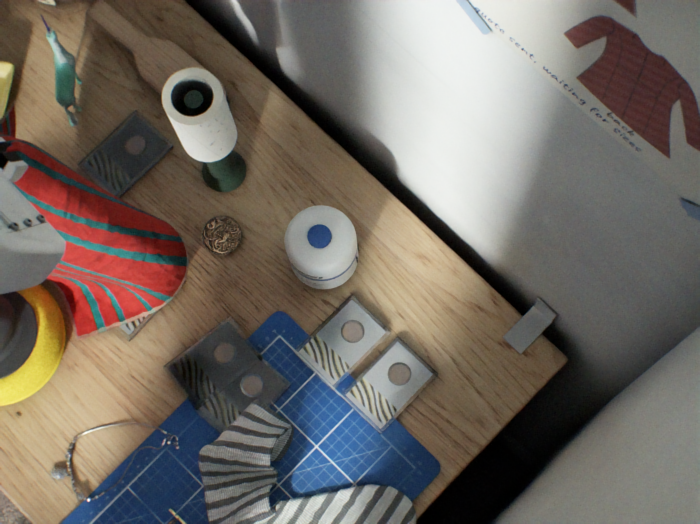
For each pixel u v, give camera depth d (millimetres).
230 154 1248
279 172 1304
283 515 1224
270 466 1201
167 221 1294
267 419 1234
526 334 1264
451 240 1339
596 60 724
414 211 1366
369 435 1243
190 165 1307
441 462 1239
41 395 1258
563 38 736
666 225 841
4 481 1240
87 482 1239
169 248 1214
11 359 1224
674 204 803
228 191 1296
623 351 1158
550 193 973
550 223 1031
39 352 1229
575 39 724
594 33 700
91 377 1260
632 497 353
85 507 1231
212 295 1277
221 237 1282
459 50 886
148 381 1259
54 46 1260
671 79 671
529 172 973
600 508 408
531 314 1268
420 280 1279
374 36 1008
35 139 1315
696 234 813
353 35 1049
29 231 887
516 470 2089
